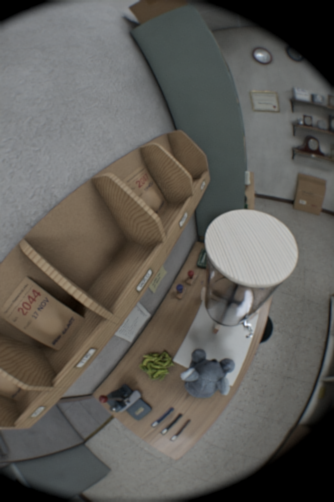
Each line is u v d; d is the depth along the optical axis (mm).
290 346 615
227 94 227
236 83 790
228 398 265
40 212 222
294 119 617
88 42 119
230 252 237
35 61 93
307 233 1081
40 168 200
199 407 286
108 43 145
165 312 613
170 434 237
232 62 553
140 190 357
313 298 694
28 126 157
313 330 533
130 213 284
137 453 464
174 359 458
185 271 710
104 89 216
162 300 679
